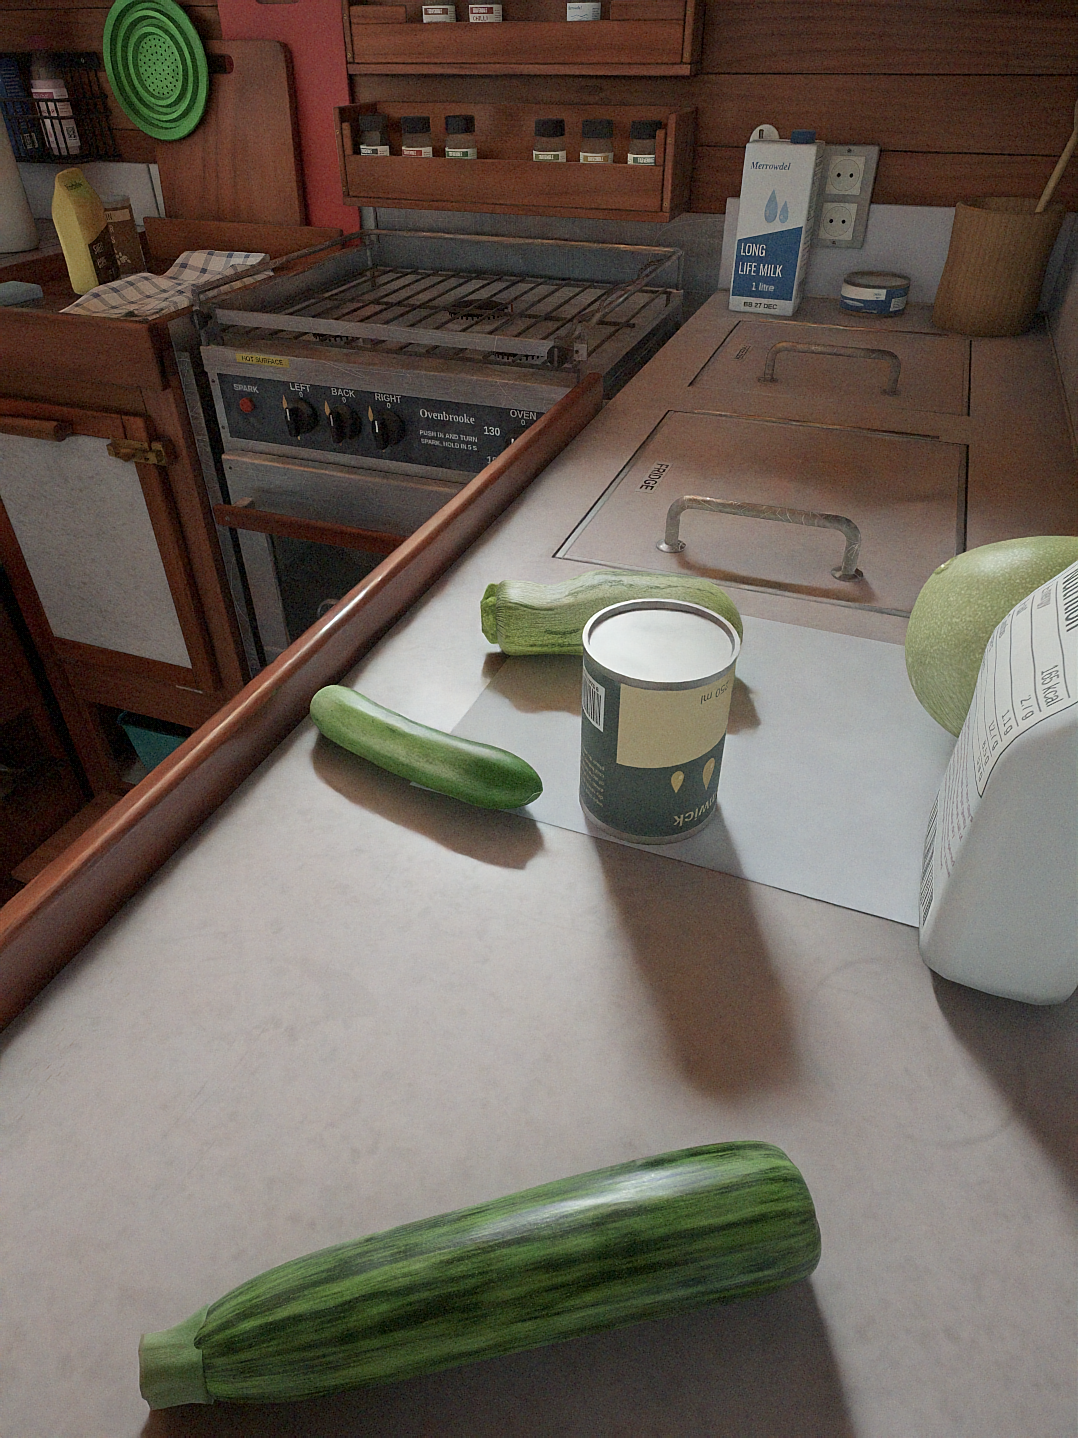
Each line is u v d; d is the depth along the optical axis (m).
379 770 0.499
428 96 1.394
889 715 0.533
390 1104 0.345
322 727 0.505
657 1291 0.265
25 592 1.488
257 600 1.334
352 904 0.424
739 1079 0.352
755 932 0.408
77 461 1.287
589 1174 0.288
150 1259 0.302
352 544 1.147
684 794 0.434
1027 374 1.041
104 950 0.404
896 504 0.766
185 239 1.575
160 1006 0.380
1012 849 0.328
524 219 1.440
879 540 0.714
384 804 0.478
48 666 1.616
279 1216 0.313
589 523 0.743
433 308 1.251
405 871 0.440
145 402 1.203
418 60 1.311
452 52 1.289
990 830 0.330
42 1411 0.269
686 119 1.233
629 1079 0.352
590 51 1.229
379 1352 0.256
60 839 1.635
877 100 1.200
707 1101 0.345
